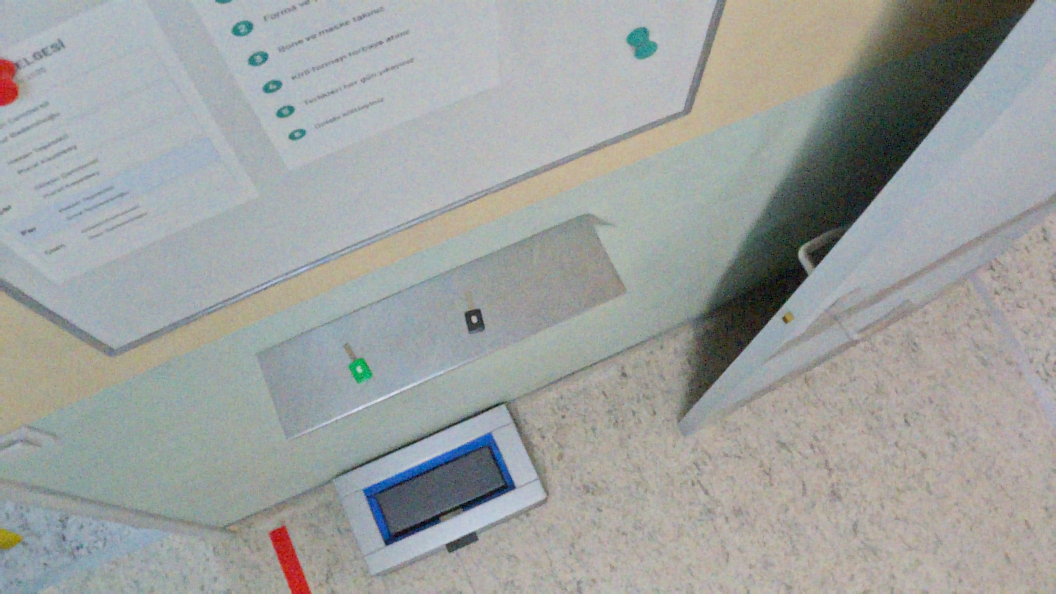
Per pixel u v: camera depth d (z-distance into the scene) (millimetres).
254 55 587
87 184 623
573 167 1040
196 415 1232
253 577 2065
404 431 1916
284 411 1097
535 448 2181
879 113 1360
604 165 1075
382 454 2035
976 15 1145
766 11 885
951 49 1229
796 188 1543
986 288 2330
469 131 826
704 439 2190
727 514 2127
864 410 2215
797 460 2172
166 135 619
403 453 2010
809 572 2078
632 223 1321
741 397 1903
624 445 2185
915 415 2211
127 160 622
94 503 1370
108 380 986
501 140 871
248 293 918
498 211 1061
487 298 1150
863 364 2257
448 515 2021
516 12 683
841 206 1822
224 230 784
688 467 2166
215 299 902
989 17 1173
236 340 1056
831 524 2117
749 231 1669
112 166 619
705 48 870
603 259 1170
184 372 1071
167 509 1639
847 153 1485
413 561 2032
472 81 747
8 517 2096
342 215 865
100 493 1359
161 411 1155
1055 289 2334
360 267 1029
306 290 1019
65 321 787
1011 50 612
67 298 755
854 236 978
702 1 788
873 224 927
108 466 1258
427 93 733
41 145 557
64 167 591
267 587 2057
